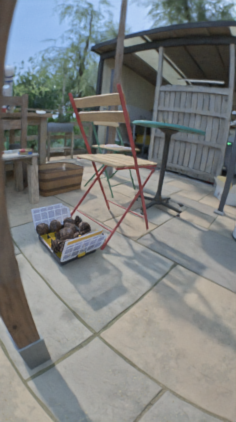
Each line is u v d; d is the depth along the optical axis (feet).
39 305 2.123
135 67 13.799
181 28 6.549
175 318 2.088
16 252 3.042
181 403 1.049
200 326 1.937
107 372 1.414
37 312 2.017
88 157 3.504
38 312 2.020
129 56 11.846
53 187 5.587
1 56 0.517
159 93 9.704
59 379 1.283
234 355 1.458
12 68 6.337
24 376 1.236
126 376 1.377
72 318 2.022
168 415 0.949
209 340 1.723
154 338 1.819
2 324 1.739
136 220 4.651
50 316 1.999
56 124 10.726
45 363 1.425
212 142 8.516
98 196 5.991
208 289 2.556
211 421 0.791
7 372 1.220
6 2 0.388
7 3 0.394
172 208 5.057
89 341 1.762
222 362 1.409
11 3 0.405
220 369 1.332
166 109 9.694
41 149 6.825
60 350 1.600
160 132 10.514
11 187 6.153
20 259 2.895
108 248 3.475
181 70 12.211
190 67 11.212
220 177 7.302
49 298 2.258
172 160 10.891
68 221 3.611
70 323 1.951
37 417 0.866
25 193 5.719
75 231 3.442
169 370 1.423
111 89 7.301
